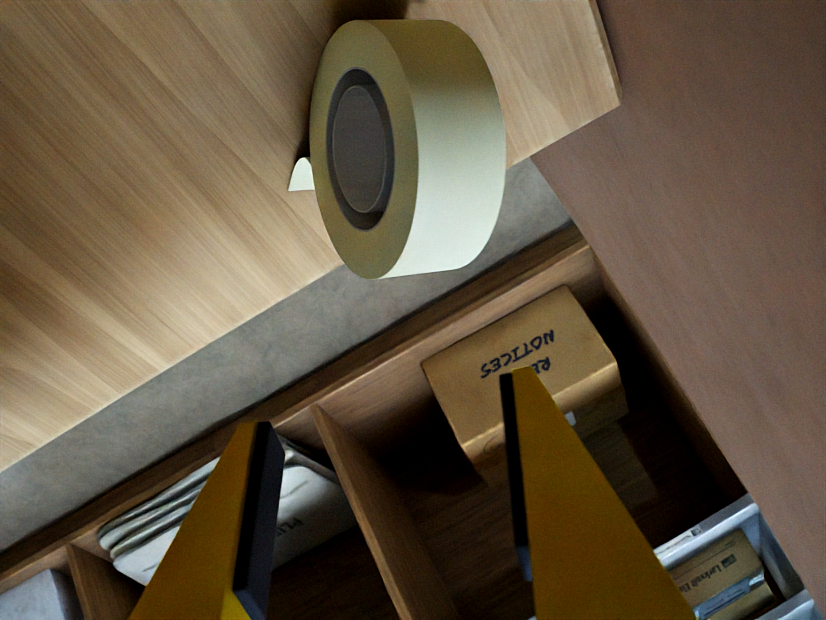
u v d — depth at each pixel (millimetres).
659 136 276
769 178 203
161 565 128
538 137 275
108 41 196
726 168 230
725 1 169
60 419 285
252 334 1799
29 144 207
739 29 170
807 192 184
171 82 211
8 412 273
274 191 251
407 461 2218
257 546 132
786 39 153
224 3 201
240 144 234
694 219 291
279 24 211
